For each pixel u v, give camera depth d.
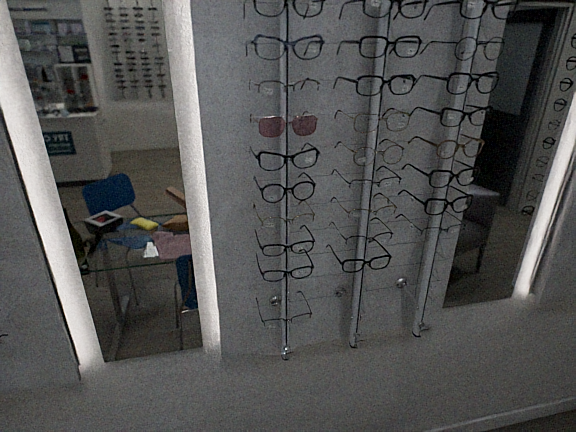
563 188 1.370
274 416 1.576
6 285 0.994
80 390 1.299
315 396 1.581
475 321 1.611
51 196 1.013
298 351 1.453
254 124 0.965
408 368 1.641
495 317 1.630
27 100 0.909
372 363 1.576
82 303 1.164
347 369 1.557
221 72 0.897
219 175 1.000
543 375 1.897
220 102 0.924
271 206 1.072
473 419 1.917
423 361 1.644
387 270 1.266
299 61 0.926
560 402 2.012
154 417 1.427
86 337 1.217
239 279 1.149
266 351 1.416
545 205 1.426
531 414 1.997
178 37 0.926
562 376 1.940
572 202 1.332
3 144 0.856
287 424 1.615
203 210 1.127
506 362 1.782
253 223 1.081
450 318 1.568
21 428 1.309
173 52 0.937
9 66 0.873
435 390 1.749
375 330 1.371
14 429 1.304
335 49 0.933
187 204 1.108
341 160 1.061
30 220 0.949
